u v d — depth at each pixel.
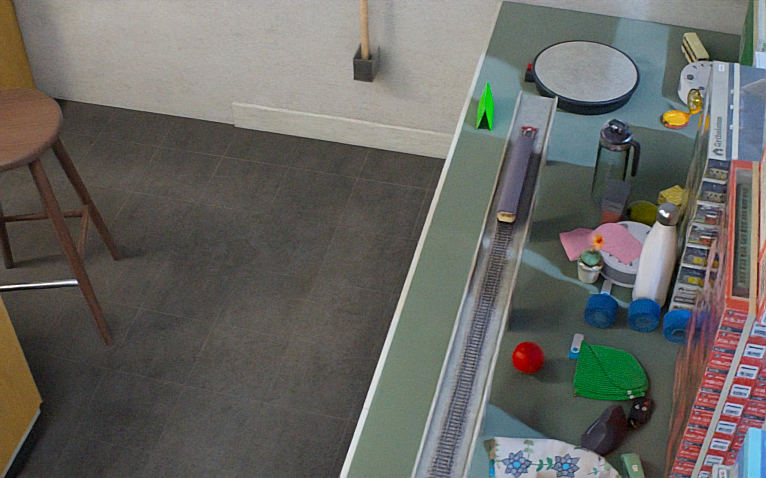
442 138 3.452
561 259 2.332
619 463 1.965
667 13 2.943
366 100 3.442
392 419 2.048
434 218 2.429
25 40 3.634
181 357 2.957
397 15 3.186
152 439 2.767
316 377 2.901
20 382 2.595
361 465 1.977
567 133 2.628
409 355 2.157
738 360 1.588
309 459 2.718
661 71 2.802
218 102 3.610
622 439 2.002
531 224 2.364
